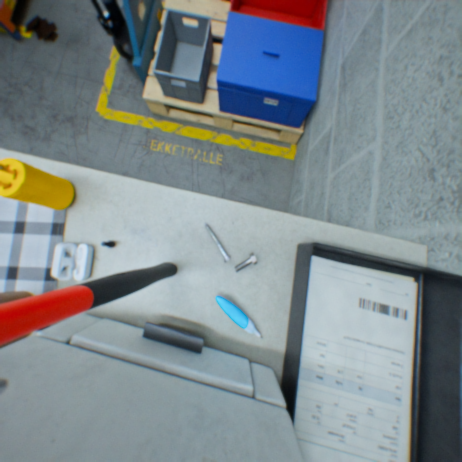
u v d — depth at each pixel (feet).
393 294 0.967
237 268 0.962
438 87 1.160
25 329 0.273
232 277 0.990
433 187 1.095
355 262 0.992
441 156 1.078
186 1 4.099
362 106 1.933
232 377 0.742
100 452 0.409
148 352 0.753
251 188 4.100
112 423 0.474
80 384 0.555
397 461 0.877
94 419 0.471
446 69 1.128
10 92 4.321
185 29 3.679
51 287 0.964
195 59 3.888
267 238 1.016
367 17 2.105
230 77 3.065
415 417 0.906
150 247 1.005
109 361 0.673
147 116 4.280
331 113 2.659
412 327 0.949
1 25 4.159
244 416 0.599
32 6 4.598
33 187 0.819
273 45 3.142
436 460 0.806
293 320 0.893
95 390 0.549
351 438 0.887
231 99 3.425
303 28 3.186
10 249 0.985
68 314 0.346
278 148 4.214
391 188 1.398
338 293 0.965
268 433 0.563
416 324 0.958
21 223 1.002
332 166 2.380
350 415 0.898
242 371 0.797
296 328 0.845
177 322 0.961
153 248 1.005
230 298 0.978
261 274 0.994
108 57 4.450
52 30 4.418
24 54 4.440
